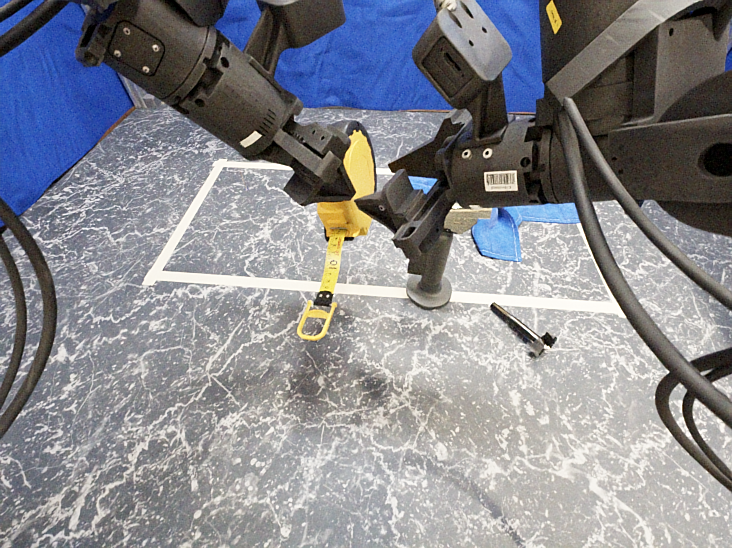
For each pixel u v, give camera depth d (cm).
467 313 48.6
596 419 39.4
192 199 65.5
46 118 67.2
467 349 45.1
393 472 36.4
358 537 33.0
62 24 69.9
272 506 34.6
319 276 53.2
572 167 15.8
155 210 63.6
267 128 23.7
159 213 63.1
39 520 34.2
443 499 34.8
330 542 32.8
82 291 52.0
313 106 87.8
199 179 69.5
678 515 33.7
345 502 34.7
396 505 34.5
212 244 57.9
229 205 64.2
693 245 56.2
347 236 34.7
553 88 16.7
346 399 41.3
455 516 33.9
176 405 41.1
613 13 15.0
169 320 48.6
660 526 33.2
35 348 46.1
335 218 33.8
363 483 35.8
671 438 38.0
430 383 42.3
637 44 14.4
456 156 23.4
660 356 12.1
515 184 21.2
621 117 16.4
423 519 33.8
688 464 36.4
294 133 24.9
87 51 16.8
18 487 36.0
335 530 33.3
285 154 32.7
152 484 36.0
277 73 82.9
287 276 53.3
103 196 66.5
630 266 53.6
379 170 70.5
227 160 73.6
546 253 55.5
